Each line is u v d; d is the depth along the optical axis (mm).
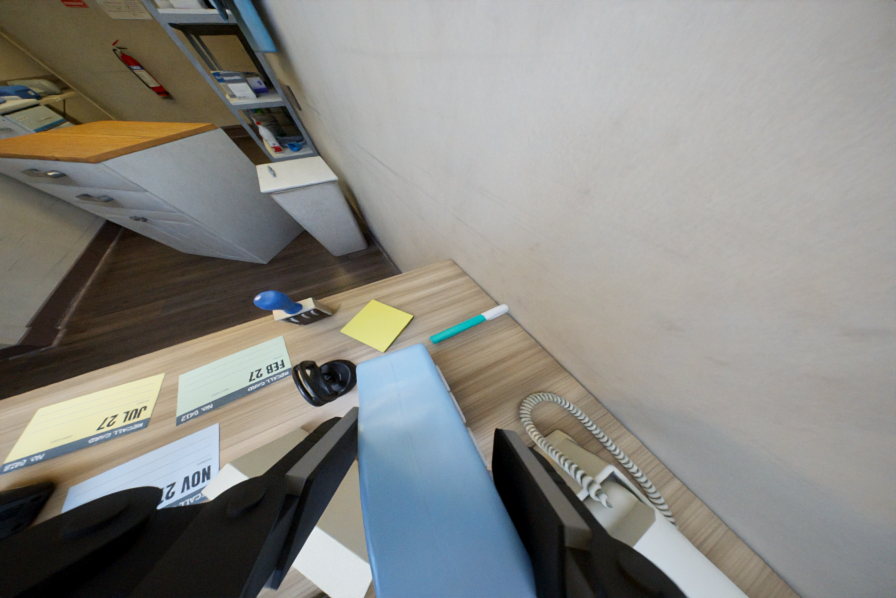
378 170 431
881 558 89
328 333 255
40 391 217
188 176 878
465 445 50
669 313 108
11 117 1030
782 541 123
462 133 165
